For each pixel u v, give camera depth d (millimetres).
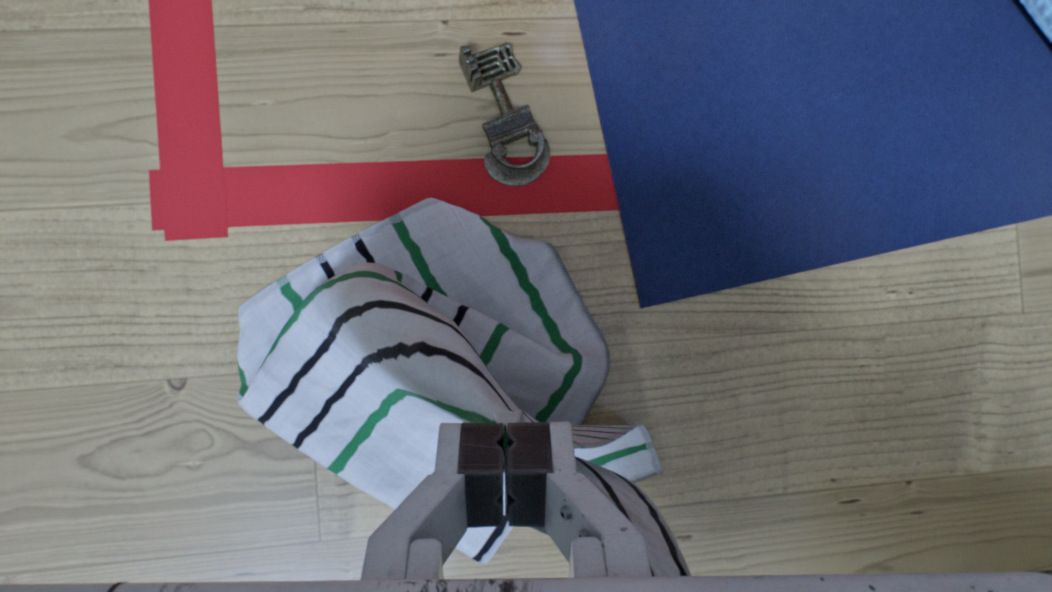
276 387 333
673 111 372
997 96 393
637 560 126
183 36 348
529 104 367
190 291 346
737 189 375
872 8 386
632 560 126
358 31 358
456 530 149
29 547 336
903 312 387
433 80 361
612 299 369
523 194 365
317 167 354
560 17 369
